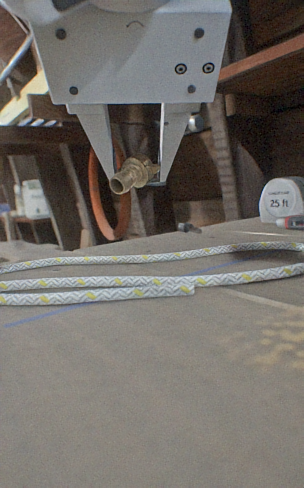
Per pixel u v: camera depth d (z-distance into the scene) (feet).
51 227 7.110
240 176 2.477
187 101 0.826
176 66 0.740
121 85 0.778
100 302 0.741
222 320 0.592
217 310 0.639
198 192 3.445
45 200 5.786
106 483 0.281
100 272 1.016
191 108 0.880
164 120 0.931
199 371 0.439
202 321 0.594
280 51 1.653
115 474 0.289
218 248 1.125
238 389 0.395
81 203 4.705
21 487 0.284
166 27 0.663
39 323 0.651
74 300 0.739
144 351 0.504
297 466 0.281
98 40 0.680
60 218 5.841
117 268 1.048
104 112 0.883
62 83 0.766
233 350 0.485
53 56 0.706
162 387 0.411
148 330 0.575
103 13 0.634
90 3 0.635
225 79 1.956
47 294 0.750
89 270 1.054
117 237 3.409
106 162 1.084
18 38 5.178
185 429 0.337
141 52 0.708
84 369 0.468
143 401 0.387
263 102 2.416
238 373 0.427
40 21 0.466
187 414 0.359
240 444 0.311
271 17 2.301
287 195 1.678
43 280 0.876
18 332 0.616
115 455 0.311
